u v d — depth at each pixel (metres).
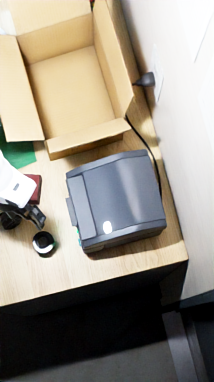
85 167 1.343
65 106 1.501
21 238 1.487
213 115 0.916
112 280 1.527
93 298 2.181
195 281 1.445
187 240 1.416
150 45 1.283
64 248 1.476
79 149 1.461
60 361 2.350
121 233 1.313
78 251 1.472
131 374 2.323
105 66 1.397
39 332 2.366
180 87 1.100
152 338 2.327
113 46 1.264
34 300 1.554
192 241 1.356
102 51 1.375
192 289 1.517
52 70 1.512
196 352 2.140
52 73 1.512
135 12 1.362
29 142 1.502
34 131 1.321
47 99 1.507
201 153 1.063
